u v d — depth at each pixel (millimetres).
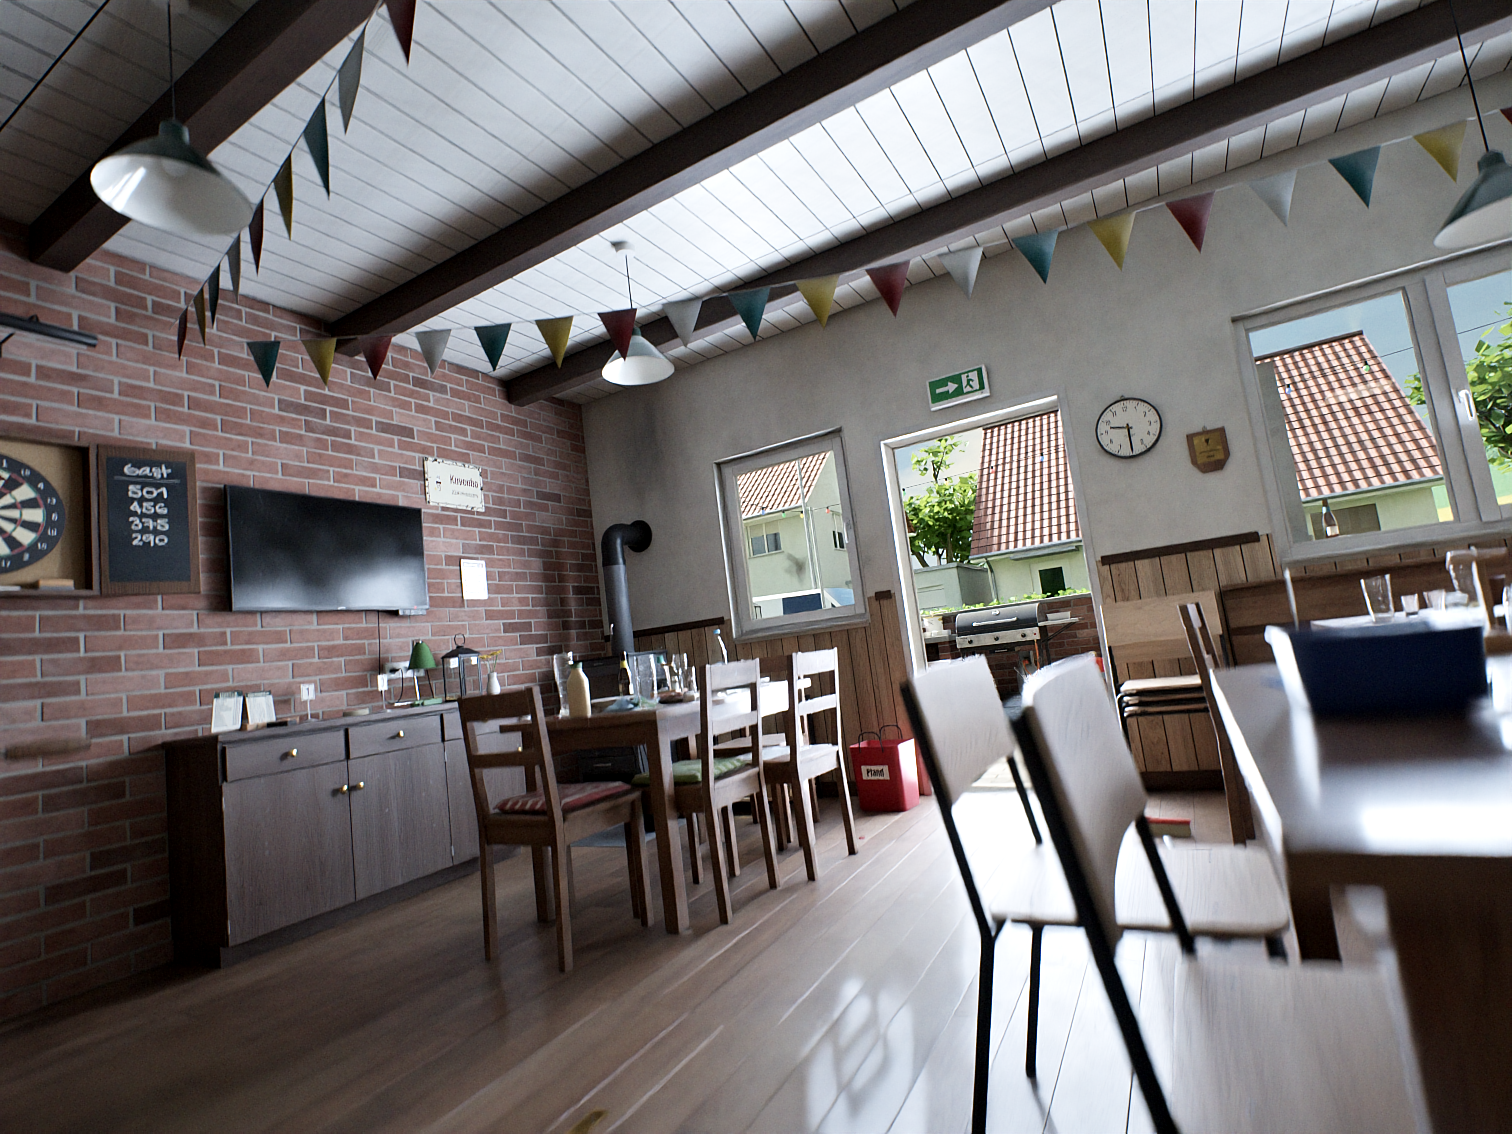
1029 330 3983
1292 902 1289
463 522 4446
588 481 5485
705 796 2594
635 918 2704
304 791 3015
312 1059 1929
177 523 3029
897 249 3614
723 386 4931
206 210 2103
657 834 2560
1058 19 2530
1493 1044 423
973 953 2059
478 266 3350
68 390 2914
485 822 2519
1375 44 2731
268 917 2829
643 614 5190
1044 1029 1633
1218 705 2490
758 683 2926
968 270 2857
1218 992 822
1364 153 2661
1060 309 3910
